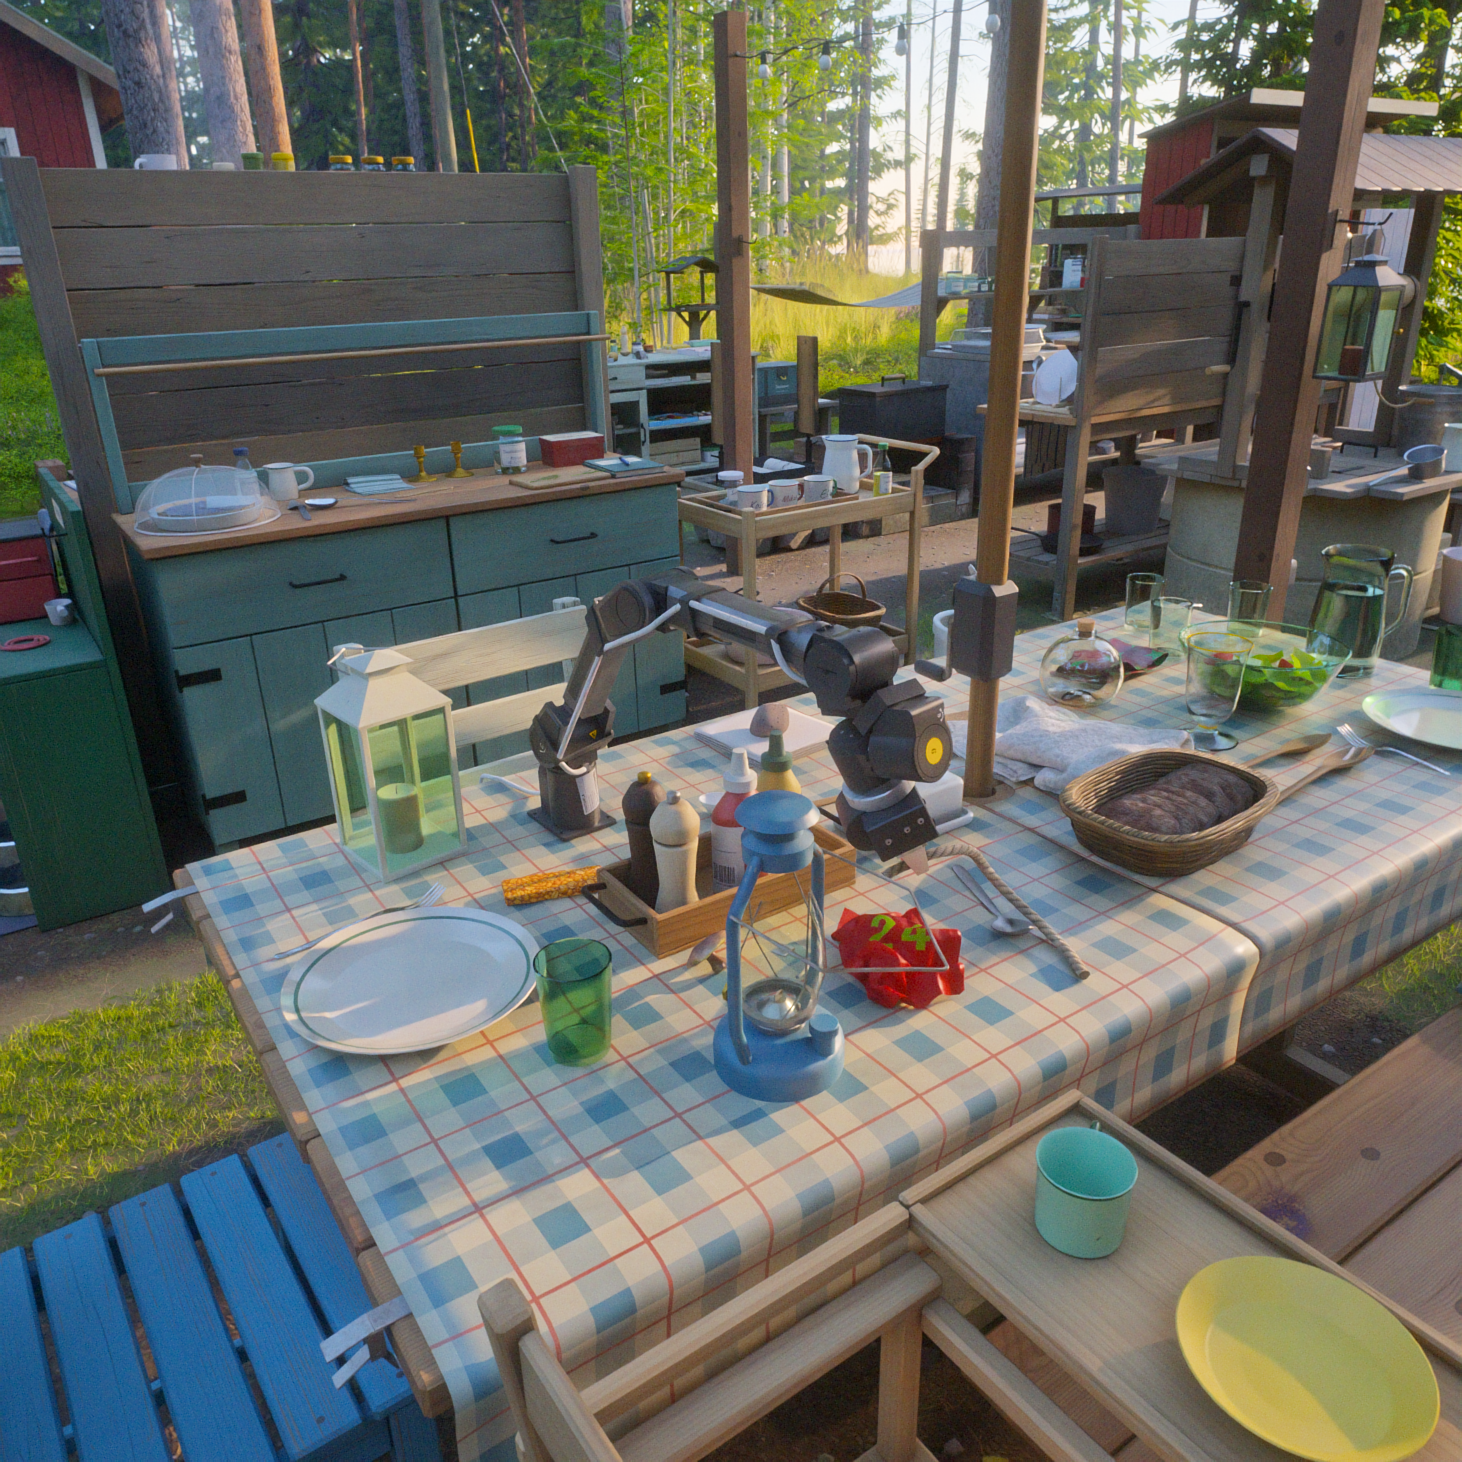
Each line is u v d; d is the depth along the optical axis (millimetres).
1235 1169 1317
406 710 1339
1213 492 4159
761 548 5794
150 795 3177
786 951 911
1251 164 3643
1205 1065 1247
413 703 1347
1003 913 1288
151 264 2839
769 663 3566
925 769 1027
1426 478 3883
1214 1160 1942
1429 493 3819
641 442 7220
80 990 2475
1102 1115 954
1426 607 4709
